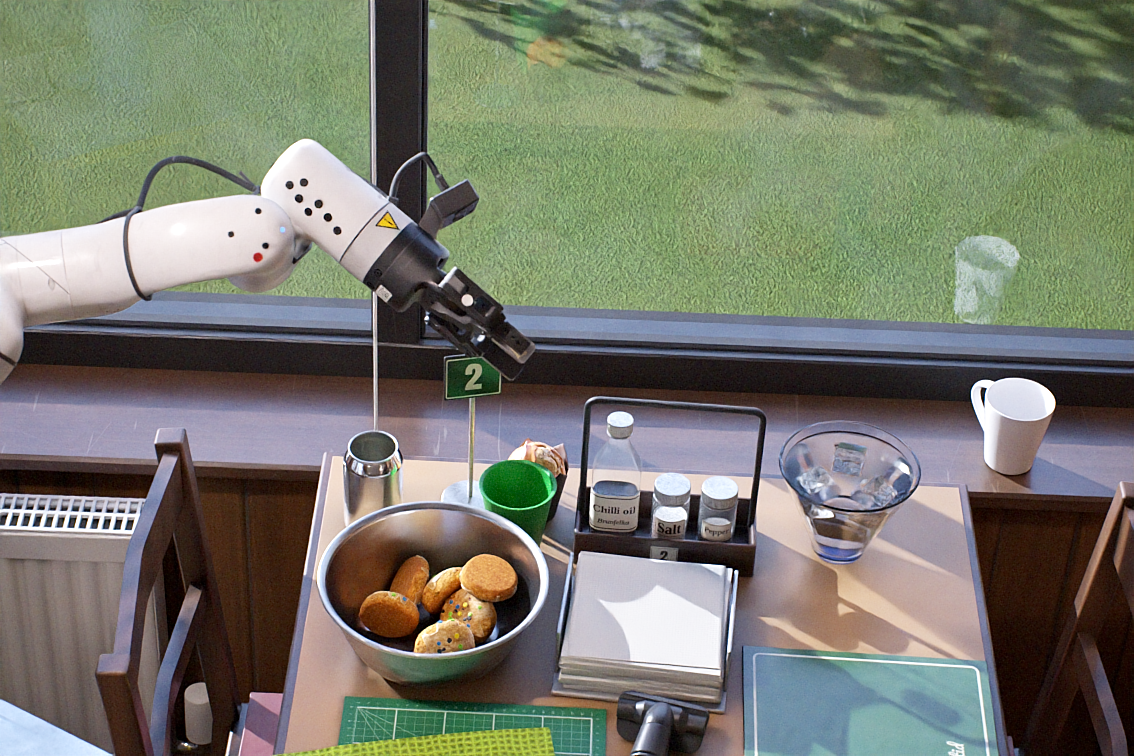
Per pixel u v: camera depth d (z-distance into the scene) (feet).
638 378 10.356
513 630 8.081
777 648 8.481
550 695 8.274
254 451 9.944
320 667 8.331
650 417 10.235
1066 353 10.380
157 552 8.463
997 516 10.107
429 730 8.108
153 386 10.252
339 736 8.069
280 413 10.146
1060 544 10.199
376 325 9.330
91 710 10.336
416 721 8.138
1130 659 10.605
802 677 8.373
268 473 9.897
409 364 10.320
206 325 10.276
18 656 10.120
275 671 10.695
